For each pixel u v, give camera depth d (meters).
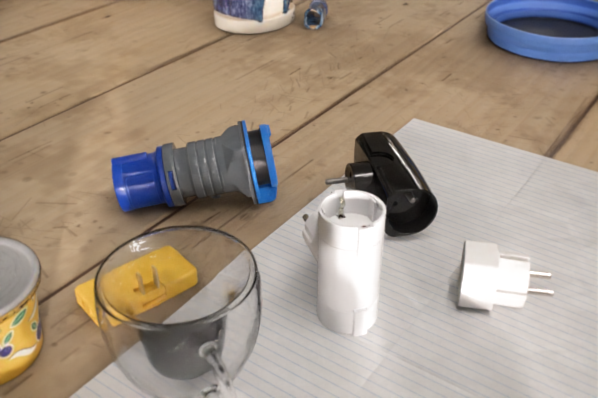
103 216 0.590
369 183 0.559
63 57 0.882
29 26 0.976
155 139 0.703
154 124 0.730
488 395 0.428
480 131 0.717
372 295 0.462
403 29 0.967
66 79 0.825
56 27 0.973
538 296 0.504
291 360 0.452
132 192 0.569
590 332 0.474
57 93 0.793
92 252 0.549
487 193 0.617
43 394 0.430
